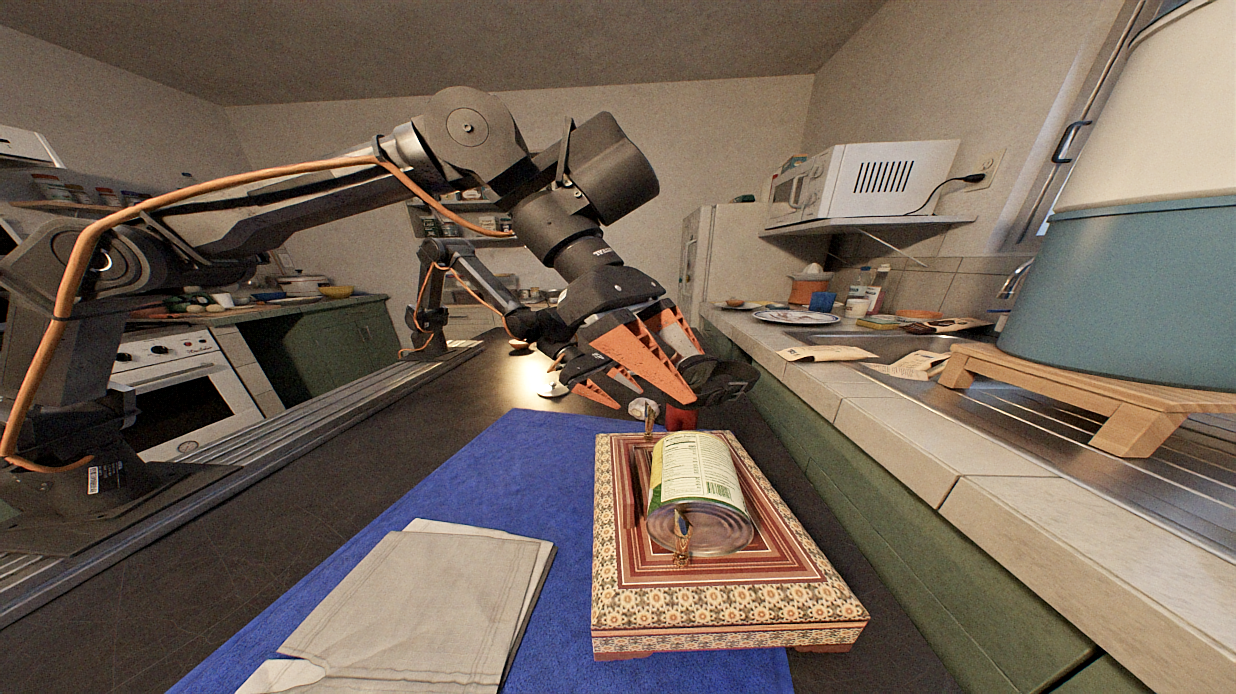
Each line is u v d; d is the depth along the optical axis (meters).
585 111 1.855
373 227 2.224
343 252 2.316
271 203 0.227
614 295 0.211
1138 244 0.334
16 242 1.262
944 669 0.232
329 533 0.358
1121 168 0.339
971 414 0.450
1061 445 0.377
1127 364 0.359
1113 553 0.244
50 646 0.256
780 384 0.811
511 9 1.237
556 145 0.224
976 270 0.901
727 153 1.906
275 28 1.313
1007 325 0.470
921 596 0.415
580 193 0.234
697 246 1.536
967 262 0.926
